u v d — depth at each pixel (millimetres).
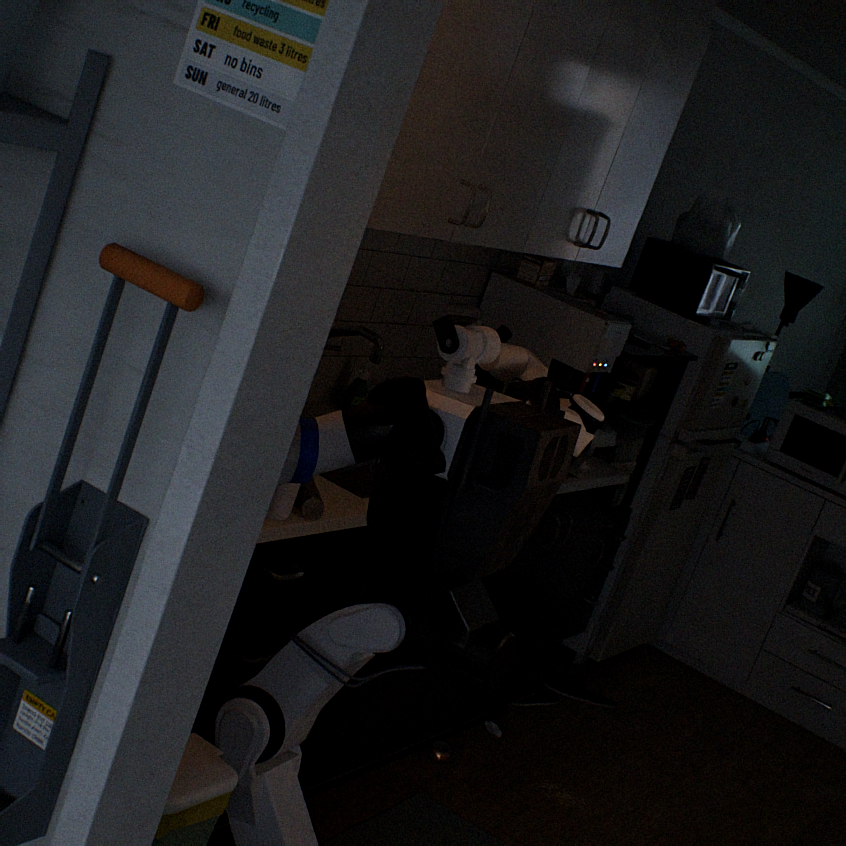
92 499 1667
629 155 4285
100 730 1669
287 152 1525
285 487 2995
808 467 5572
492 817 4088
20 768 1732
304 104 1513
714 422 5302
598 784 4532
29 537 1637
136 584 1638
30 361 1714
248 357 1558
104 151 1652
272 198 1536
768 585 5659
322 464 2411
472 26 3326
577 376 4675
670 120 4420
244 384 1572
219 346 1574
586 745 4780
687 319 5147
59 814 1713
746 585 5700
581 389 4476
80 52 1665
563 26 3663
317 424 2411
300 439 2402
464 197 3609
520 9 3465
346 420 2406
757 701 5744
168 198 1611
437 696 4091
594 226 4192
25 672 1612
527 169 3814
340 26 1490
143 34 1621
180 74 1596
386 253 4050
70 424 1601
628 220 4468
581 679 5140
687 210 5733
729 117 5695
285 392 1643
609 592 5323
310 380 1675
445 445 2508
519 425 2489
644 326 5222
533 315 4500
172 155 1607
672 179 5488
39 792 1680
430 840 3841
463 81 3390
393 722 3916
